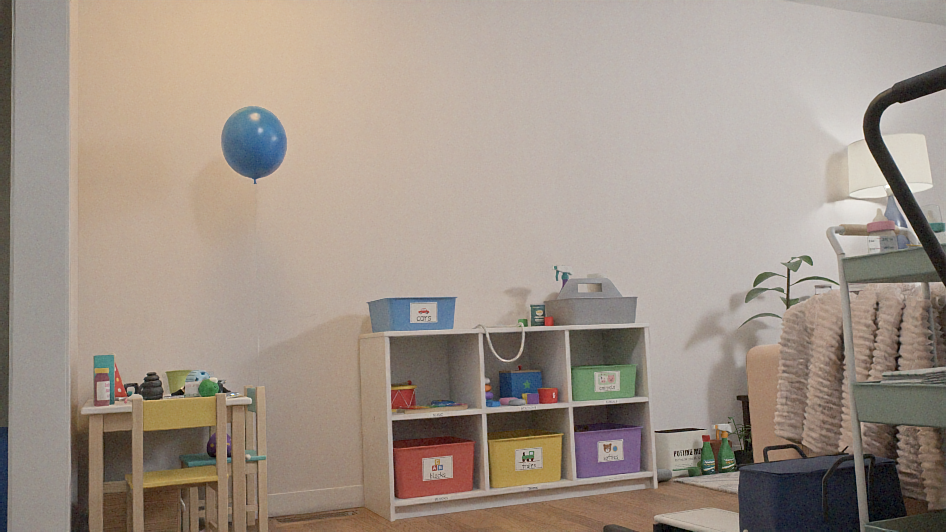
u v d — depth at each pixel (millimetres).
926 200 4966
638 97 4248
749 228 4433
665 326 4166
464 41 3903
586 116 4117
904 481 2146
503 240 3873
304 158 3555
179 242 3326
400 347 3603
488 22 3962
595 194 4090
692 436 3946
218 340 3344
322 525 3139
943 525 2012
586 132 4107
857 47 4879
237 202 3429
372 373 3368
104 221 3228
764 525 1999
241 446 2634
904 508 2080
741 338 4338
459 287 3765
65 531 2217
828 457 2145
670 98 4324
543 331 3637
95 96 3263
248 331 3392
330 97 3626
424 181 3753
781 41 4657
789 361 2510
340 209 3592
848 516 2010
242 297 3397
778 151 4566
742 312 4358
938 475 2001
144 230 3280
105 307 3198
